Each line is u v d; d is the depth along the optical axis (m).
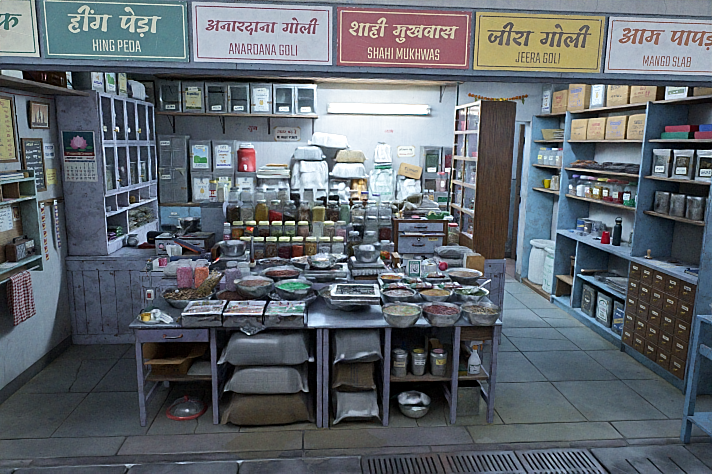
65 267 4.270
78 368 3.952
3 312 3.422
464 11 2.584
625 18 2.653
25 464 2.780
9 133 3.467
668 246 4.274
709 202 3.420
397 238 4.474
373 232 4.176
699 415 3.041
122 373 3.870
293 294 3.274
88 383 3.705
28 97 3.718
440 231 4.496
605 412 3.408
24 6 2.423
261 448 2.953
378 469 2.780
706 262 3.488
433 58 2.613
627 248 4.601
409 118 6.124
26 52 2.458
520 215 6.575
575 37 2.650
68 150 4.151
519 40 2.630
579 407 3.468
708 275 3.506
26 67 2.520
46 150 3.959
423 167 6.010
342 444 3.006
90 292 4.331
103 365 4.002
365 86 6.017
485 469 2.795
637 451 2.978
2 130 3.390
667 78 2.738
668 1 2.664
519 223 6.606
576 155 5.449
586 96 5.119
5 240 3.430
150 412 3.324
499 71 2.662
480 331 3.177
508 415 3.353
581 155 5.454
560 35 2.642
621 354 4.362
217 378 3.151
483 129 4.185
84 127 4.134
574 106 5.303
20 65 2.516
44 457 2.843
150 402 3.450
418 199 4.687
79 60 2.494
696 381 2.996
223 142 5.713
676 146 4.125
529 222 6.426
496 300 4.462
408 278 3.554
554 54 2.657
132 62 2.515
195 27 2.498
